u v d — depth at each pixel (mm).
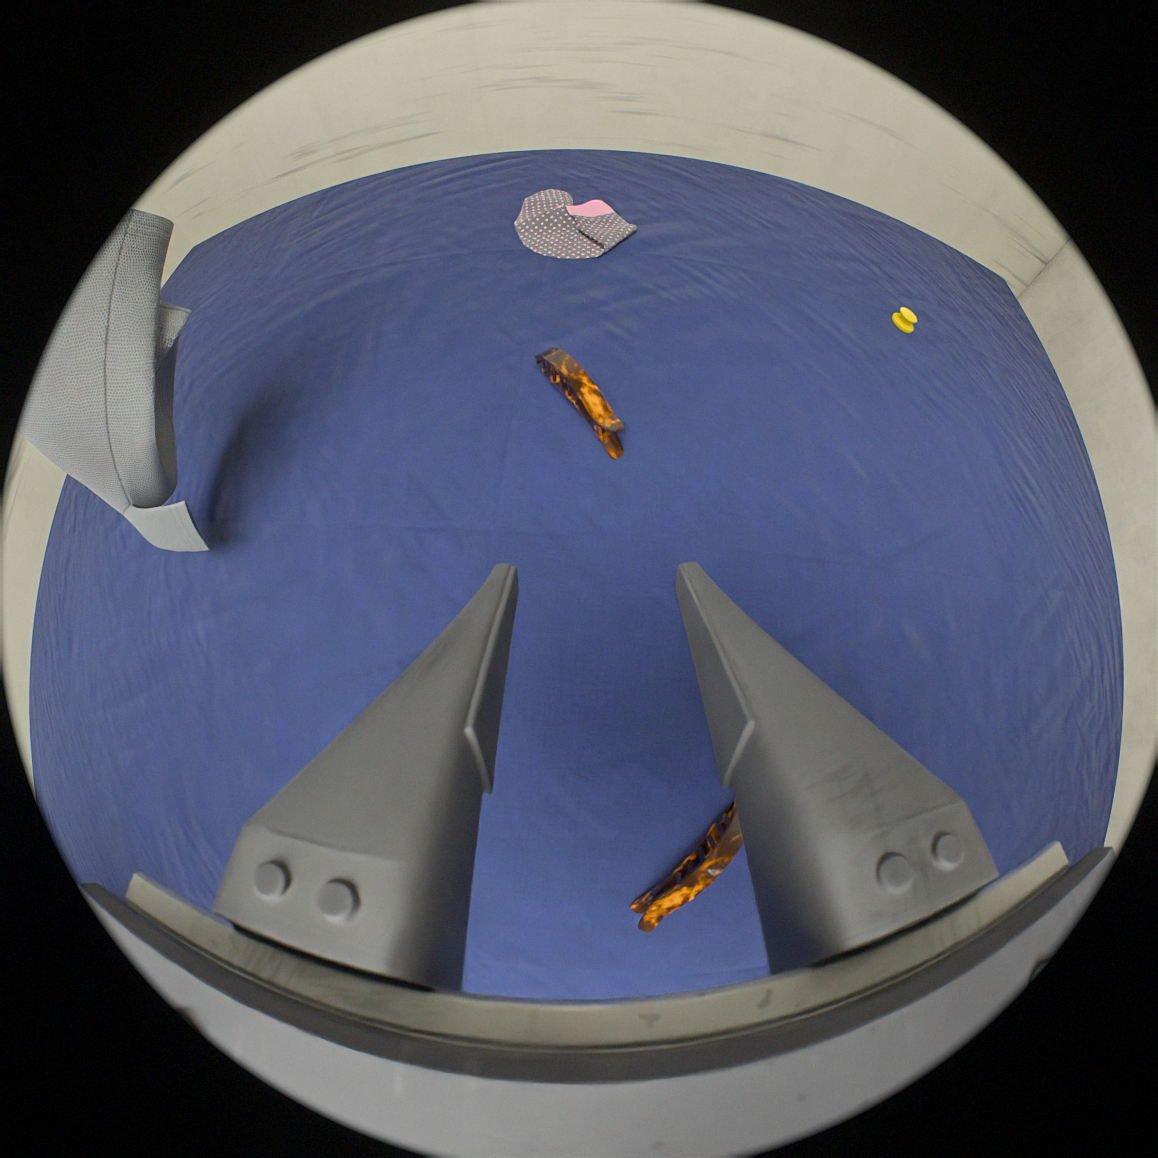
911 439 324
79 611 287
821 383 333
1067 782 245
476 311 349
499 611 79
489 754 61
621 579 295
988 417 336
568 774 268
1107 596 291
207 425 332
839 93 270
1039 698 269
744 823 53
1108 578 296
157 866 229
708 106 368
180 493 315
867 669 281
